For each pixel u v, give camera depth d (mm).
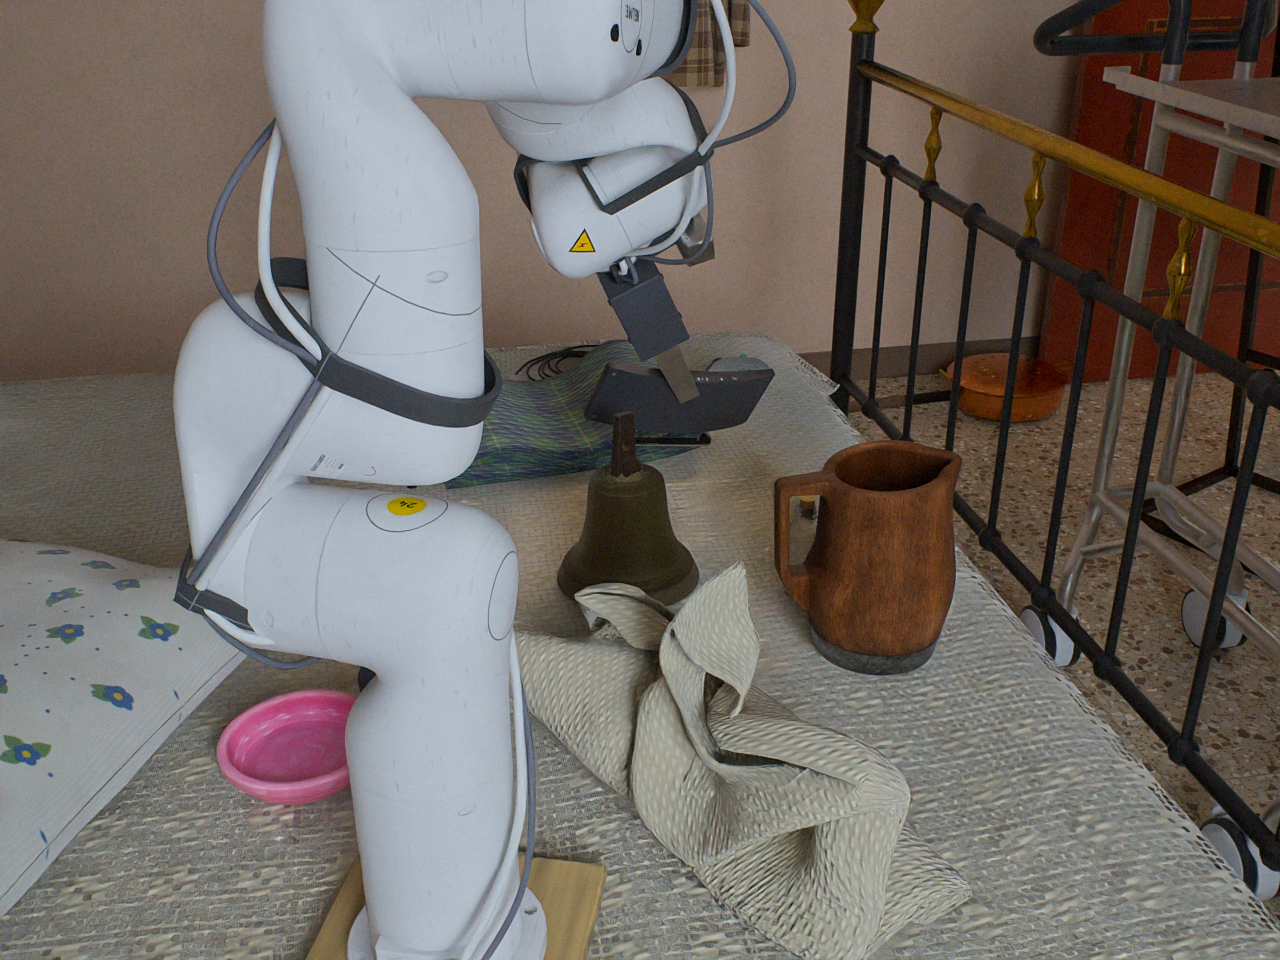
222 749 976
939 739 1035
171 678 979
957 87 2971
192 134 2704
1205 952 840
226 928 864
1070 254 3031
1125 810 952
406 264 596
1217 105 1503
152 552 1334
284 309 606
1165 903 869
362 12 601
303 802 961
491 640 683
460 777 711
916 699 1083
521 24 587
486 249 2927
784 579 1100
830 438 1565
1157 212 3027
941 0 2878
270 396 628
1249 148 1607
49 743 874
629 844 926
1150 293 3113
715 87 2867
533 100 628
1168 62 1761
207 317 649
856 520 1052
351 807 974
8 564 1060
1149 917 857
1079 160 1259
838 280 1979
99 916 864
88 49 2598
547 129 802
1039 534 2498
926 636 1093
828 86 2914
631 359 1588
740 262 3056
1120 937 853
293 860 911
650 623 1020
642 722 935
